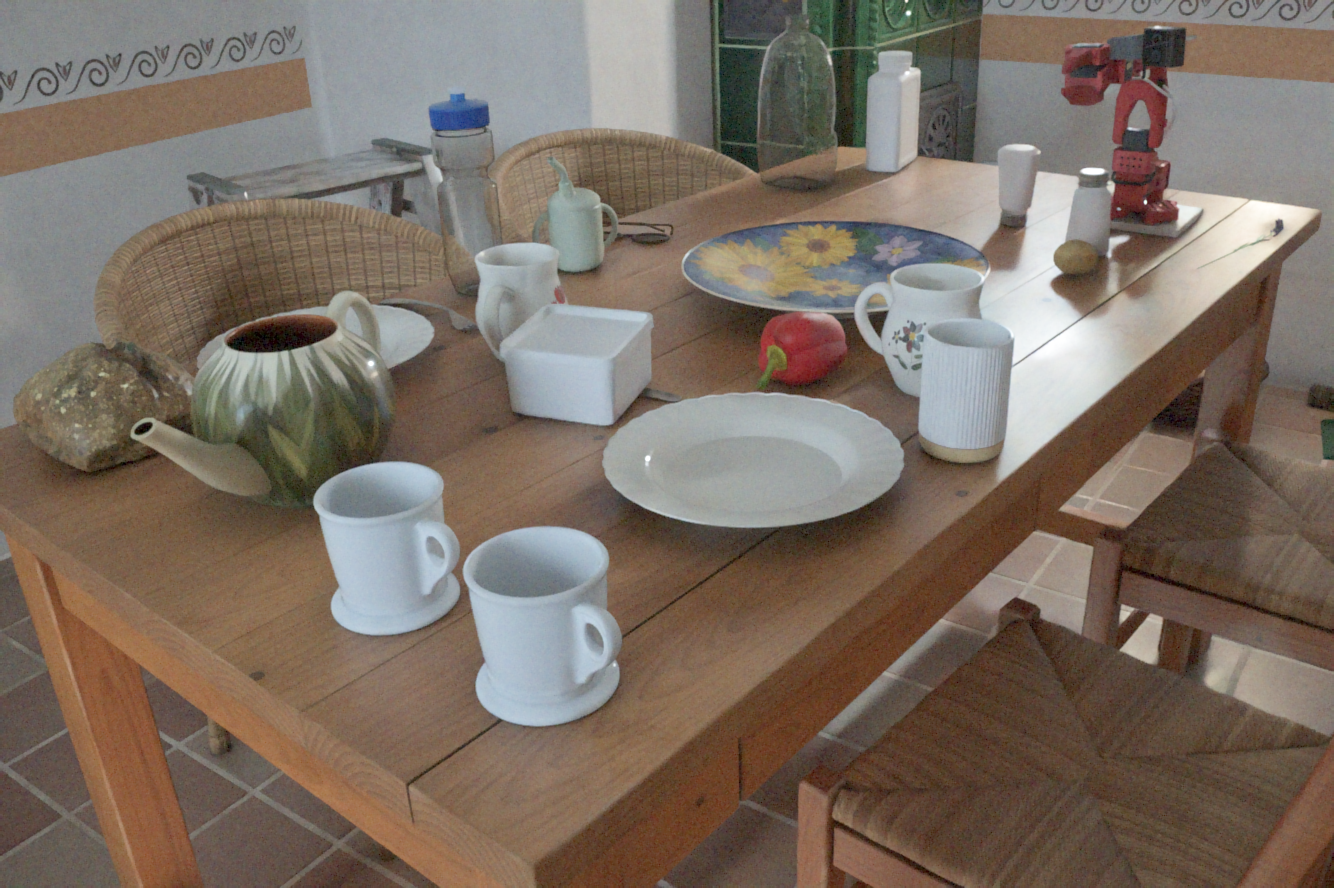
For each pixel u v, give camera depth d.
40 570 1.121
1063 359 1.214
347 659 0.785
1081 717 1.201
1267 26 2.733
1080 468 1.267
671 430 1.045
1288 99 2.766
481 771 0.681
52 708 1.996
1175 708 1.195
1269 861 0.807
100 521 0.974
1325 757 0.755
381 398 0.972
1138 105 2.972
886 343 1.133
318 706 0.741
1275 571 1.414
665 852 0.799
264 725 0.907
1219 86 2.844
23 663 2.119
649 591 0.848
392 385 1.002
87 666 1.183
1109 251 1.548
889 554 0.881
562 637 0.696
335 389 0.934
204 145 2.645
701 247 1.475
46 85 2.321
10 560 2.460
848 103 2.679
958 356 0.965
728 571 0.868
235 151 2.714
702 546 0.902
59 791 1.805
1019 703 1.213
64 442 1.043
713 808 0.835
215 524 0.962
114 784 1.240
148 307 1.640
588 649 0.697
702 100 2.748
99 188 2.463
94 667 1.190
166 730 1.935
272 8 2.707
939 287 1.159
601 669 0.697
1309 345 2.946
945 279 1.155
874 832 1.077
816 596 0.834
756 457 1.025
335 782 0.856
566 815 0.646
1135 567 1.487
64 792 1.803
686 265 1.409
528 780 0.673
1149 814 1.064
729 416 1.069
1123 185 1.591
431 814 0.665
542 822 0.642
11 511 0.996
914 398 1.138
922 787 1.118
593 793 0.661
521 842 0.629
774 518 0.885
